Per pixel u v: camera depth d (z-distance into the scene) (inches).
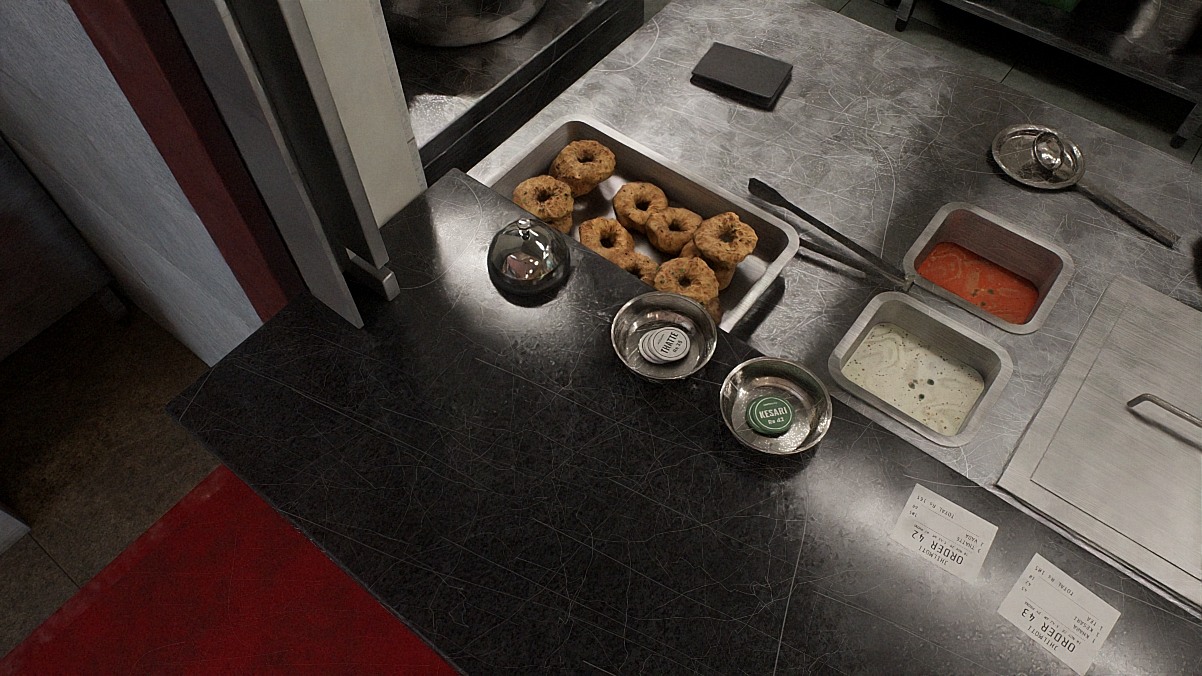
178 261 52.68
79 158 50.49
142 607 66.55
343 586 67.31
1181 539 32.98
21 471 73.30
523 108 53.01
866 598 26.27
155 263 58.83
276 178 26.14
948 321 39.00
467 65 50.70
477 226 34.84
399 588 26.58
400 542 27.41
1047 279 42.05
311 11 26.64
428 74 50.28
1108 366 37.36
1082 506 33.77
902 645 25.48
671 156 45.22
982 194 43.49
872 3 108.48
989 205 43.07
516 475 28.67
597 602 26.28
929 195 43.49
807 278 40.60
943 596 26.28
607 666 25.23
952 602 26.17
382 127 32.04
